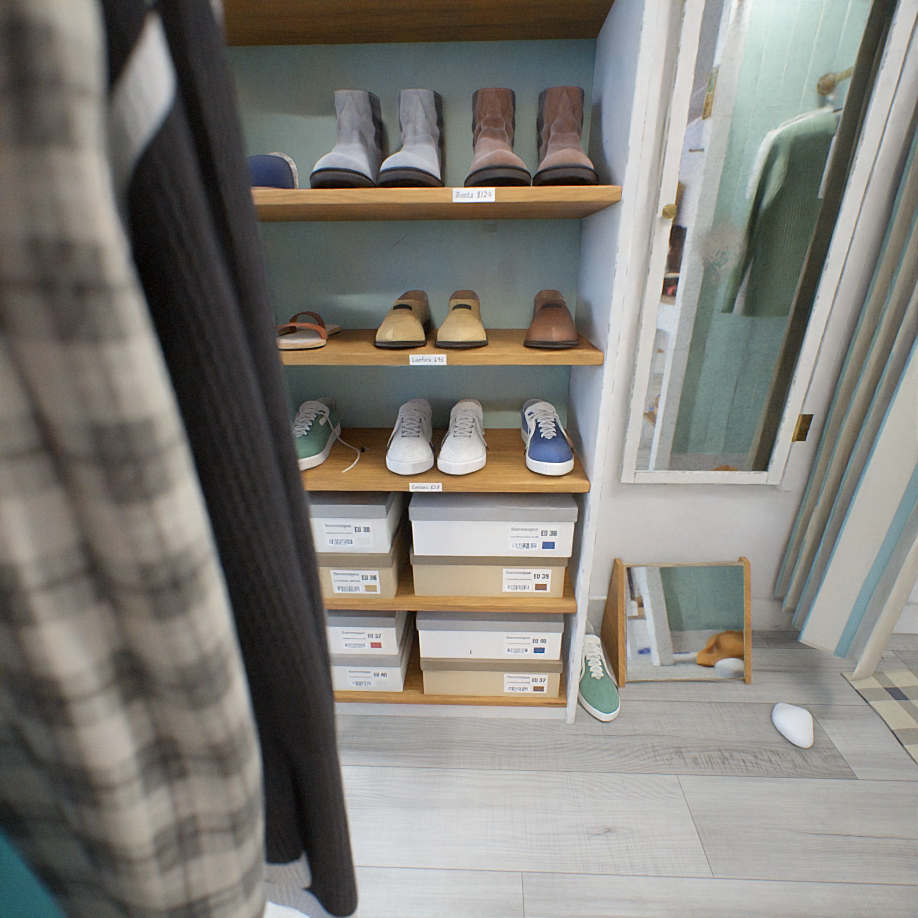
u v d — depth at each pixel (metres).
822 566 1.086
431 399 1.096
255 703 0.228
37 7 0.087
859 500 0.958
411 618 1.203
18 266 0.101
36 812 0.177
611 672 1.230
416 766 1.004
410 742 1.054
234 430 0.170
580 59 0.829
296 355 0.759
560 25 0.769
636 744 1.047
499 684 1.069
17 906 0.137
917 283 0.838
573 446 1.007
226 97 0.149
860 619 1.030
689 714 1.116
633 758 1.018
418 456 0.859
